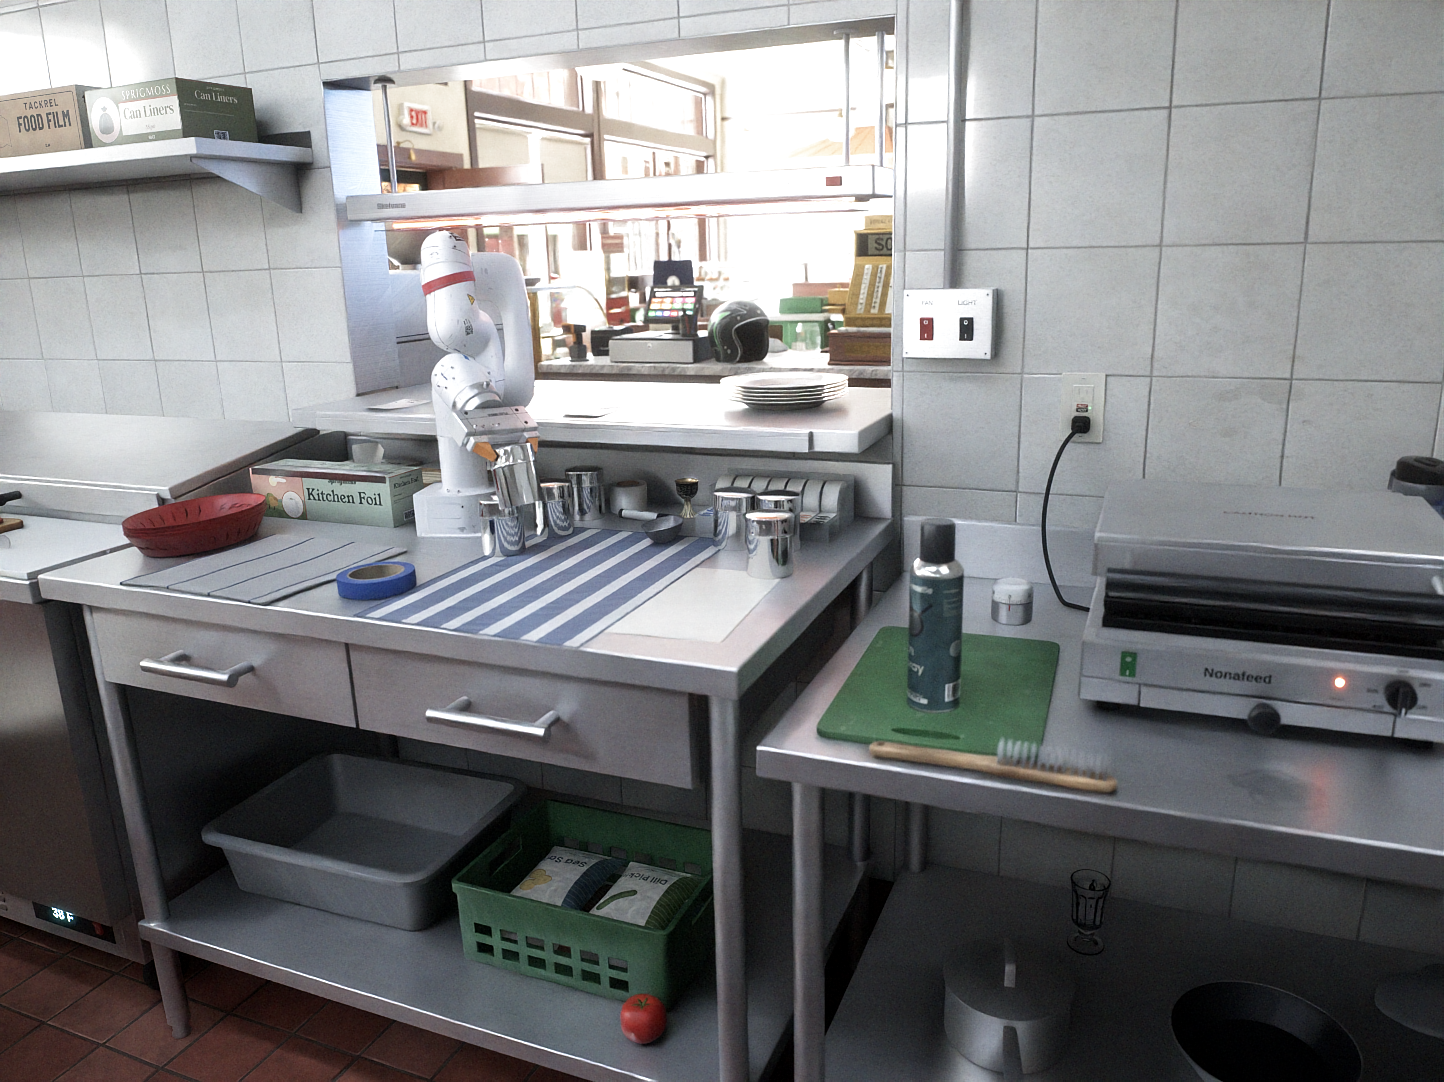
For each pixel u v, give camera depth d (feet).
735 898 4.495
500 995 5.506
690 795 7.371
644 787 7.505
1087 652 4.192
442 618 4.678
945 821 6.667
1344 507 4.412
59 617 5.746
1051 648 4.888
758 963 5.706
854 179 5.859
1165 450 5.614
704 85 42.405
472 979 5.635
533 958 5.772
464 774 6.995
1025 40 5.368
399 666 4.813
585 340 33.526
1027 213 5.577
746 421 5.968
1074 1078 4.838
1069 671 4.711
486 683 4.641
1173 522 4.250
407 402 7.143
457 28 6.564
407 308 8.685
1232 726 4.128
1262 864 5.969
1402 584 3.771
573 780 7.737
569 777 7.745
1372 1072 4.795
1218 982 5.208
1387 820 3.421
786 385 6.646
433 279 5.556
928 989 5.464
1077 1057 4.964
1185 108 5.173
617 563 5.439
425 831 7.097
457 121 28.356
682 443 5.909
